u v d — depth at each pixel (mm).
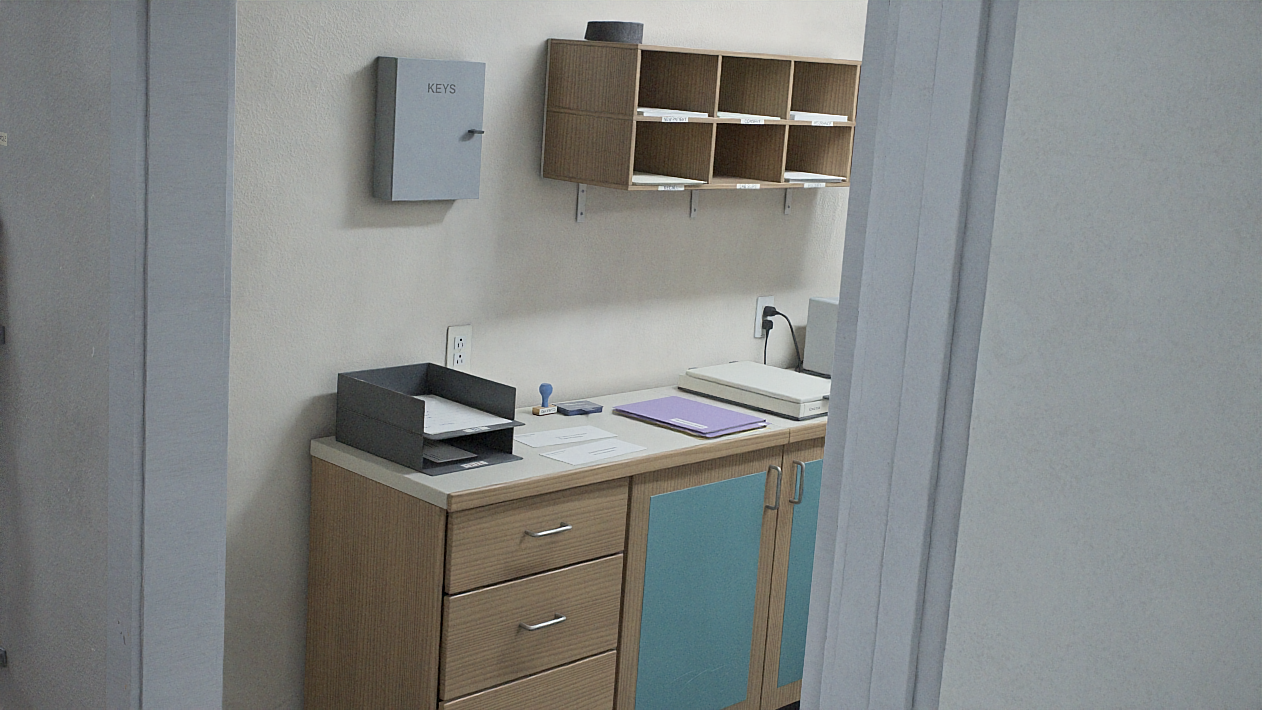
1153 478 970
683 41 3925
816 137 4075
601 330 3905
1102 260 984
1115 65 967
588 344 3882
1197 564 953
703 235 4114
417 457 3133
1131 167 964
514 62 3546
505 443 3315
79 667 2435
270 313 3206
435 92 3313
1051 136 1004
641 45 3403
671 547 3512
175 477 2262
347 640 3292
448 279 3524
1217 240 928
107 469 2312
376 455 3229
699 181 3618
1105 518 997
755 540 3730
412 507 3088
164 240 2181
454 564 3054
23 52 2391
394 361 3457
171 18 2128
